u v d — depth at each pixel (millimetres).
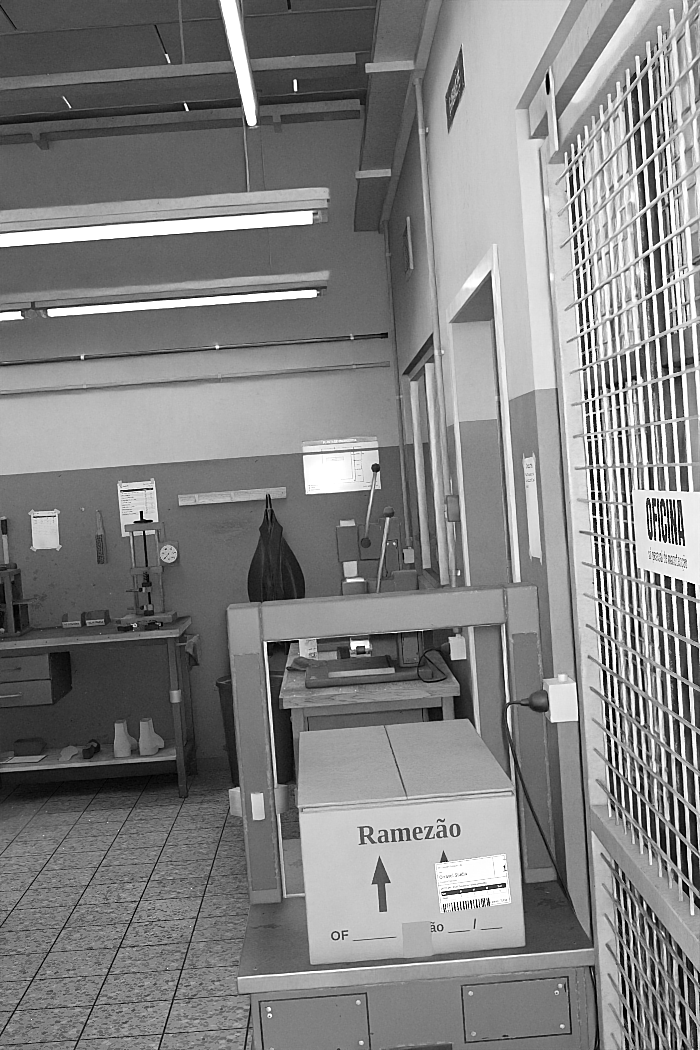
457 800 2134
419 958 2132
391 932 2136
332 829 2127
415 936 2138
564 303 2012
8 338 7097
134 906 4911
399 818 2130
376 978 2112
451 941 2141
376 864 2131
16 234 4757
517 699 2455
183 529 7153
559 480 2568
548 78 1880
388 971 2112
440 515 5602
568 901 2364
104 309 6667
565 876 2617
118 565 7153
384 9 3714
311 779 2302
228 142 7079
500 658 4059
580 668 2036
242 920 4667
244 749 2449
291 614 2443
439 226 4173
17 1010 3972
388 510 4422
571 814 2593
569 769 2590
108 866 5467
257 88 6640
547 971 2116
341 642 5301
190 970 4213
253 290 6667
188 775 7106
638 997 1834
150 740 6703
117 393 7119
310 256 7110
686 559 1412
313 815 2125
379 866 2132
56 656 6730
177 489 7144
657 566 1541
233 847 5625
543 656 2700
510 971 2115
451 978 2114
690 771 1906
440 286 4289
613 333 2559
